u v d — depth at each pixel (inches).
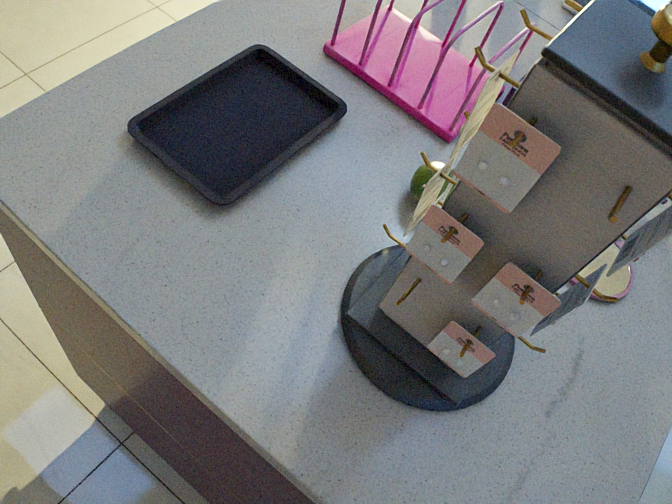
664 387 27.62
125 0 86.85
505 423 24.99
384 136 32.36
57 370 56.85
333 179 30.03
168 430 36.50
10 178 26.20
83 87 29.87
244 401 23.22
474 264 18.81
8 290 59.94
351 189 29.93
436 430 24.21
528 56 39.31
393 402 24.48
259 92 32.04
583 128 13.25
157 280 25.15
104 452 53.87
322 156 30.68
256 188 28.74
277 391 23.72
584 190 14.31
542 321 18.98
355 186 30.08
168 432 37.11
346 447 23.09
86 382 51.70
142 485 53.09
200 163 28.72
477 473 23.58
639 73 12.90
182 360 23.56
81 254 25.02
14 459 51.73
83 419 55.00
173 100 29.63
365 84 34.27
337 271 27.24
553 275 16.83
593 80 12.38
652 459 25.46
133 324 23.91
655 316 29.81
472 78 35.60
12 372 55.76
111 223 26.10
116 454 54.02
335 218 28.78
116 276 24.84
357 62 34.12
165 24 85.70
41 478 51.43
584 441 25.27
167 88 30.98
